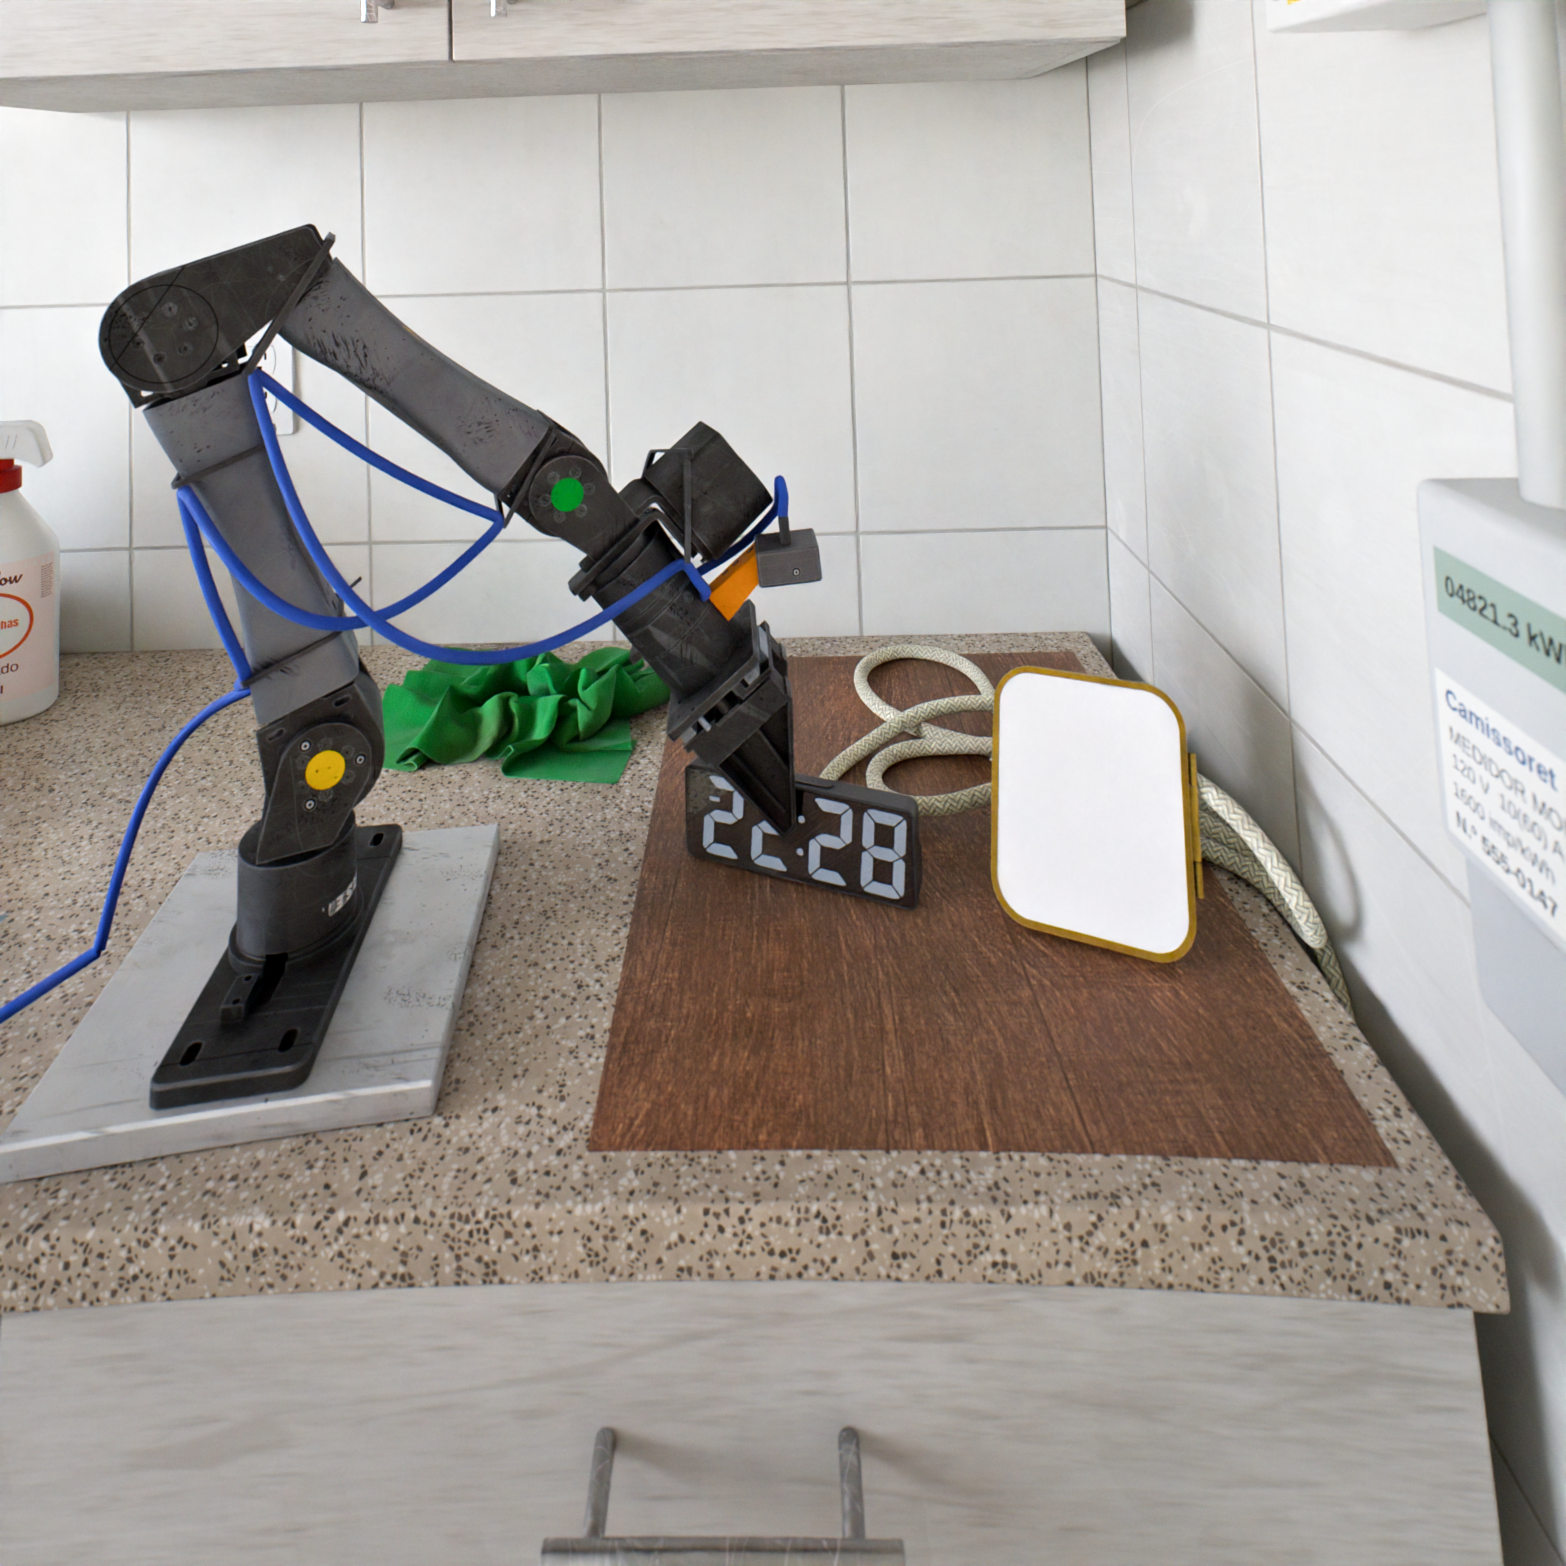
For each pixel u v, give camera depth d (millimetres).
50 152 1081
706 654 665
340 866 603
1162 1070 533
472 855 688
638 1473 487
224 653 1041
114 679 995
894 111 1056
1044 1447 482
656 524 711
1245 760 737
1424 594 429
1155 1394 481
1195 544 812
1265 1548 478
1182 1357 481
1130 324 948
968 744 804
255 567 585
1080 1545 480
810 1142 499
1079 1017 565
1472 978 507
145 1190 496
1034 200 1048
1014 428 1040
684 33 762
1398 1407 478
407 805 774
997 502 1038
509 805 769
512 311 1060
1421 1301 462
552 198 1063
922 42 757
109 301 1073
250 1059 528
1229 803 614
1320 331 614
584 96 1066
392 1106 519
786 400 1048
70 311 1074
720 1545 449
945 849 702
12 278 1077
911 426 1043
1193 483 812
